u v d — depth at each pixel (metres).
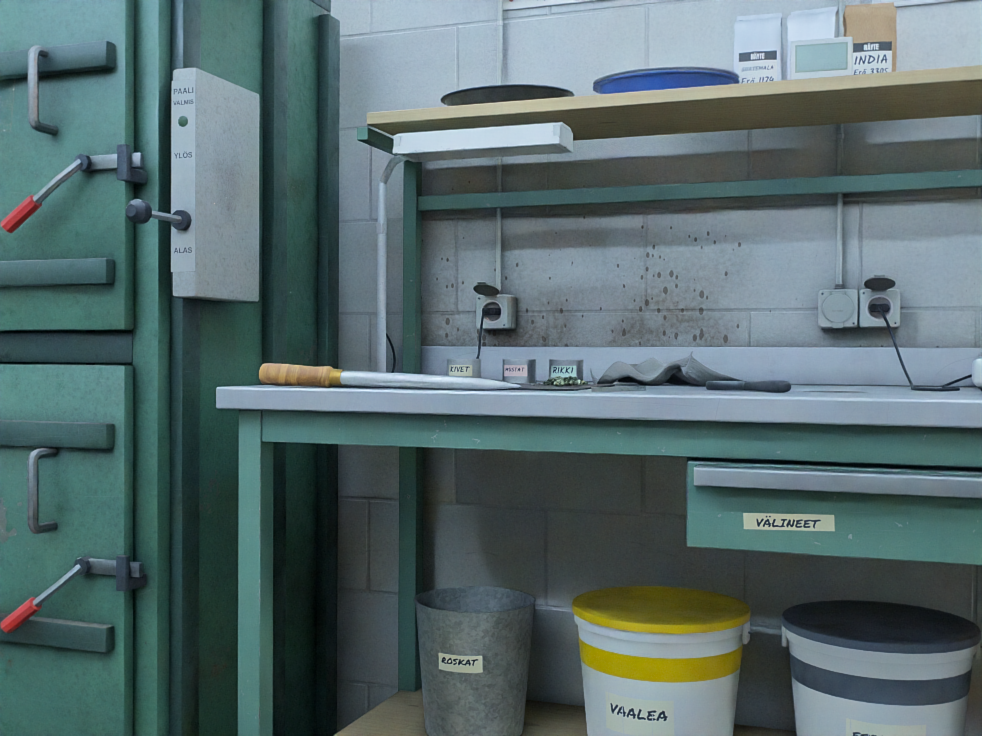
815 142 2.057
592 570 2.212
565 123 2.024
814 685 1.657
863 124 2.028
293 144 2.145
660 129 2.072
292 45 2.138
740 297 2.107
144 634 1.765
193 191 1.725
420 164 2.289
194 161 1.724
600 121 2.005
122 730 1.748
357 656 2.393
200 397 1.862
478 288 2.185
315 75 2.225
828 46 1.840
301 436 1.673
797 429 1.425
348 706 2.402
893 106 1.873
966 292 1.971
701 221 2.131
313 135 2.219
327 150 2.228
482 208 2.238
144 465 1.762
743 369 2.081
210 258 1.764
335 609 2.274
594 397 1.488
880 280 1.924
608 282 2.195
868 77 1.742
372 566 2.379
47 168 1.788
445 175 2.312
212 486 1.898
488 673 1.934
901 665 1.582
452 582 2.315
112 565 1.737
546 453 2.242
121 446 1.743
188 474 1.790
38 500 1.800
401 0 2.343
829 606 1.822
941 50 1.982
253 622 1.702
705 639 1.691
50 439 1.763
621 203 2.184
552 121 2.007
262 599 1.704
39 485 1.799
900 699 1.587
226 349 1.934
